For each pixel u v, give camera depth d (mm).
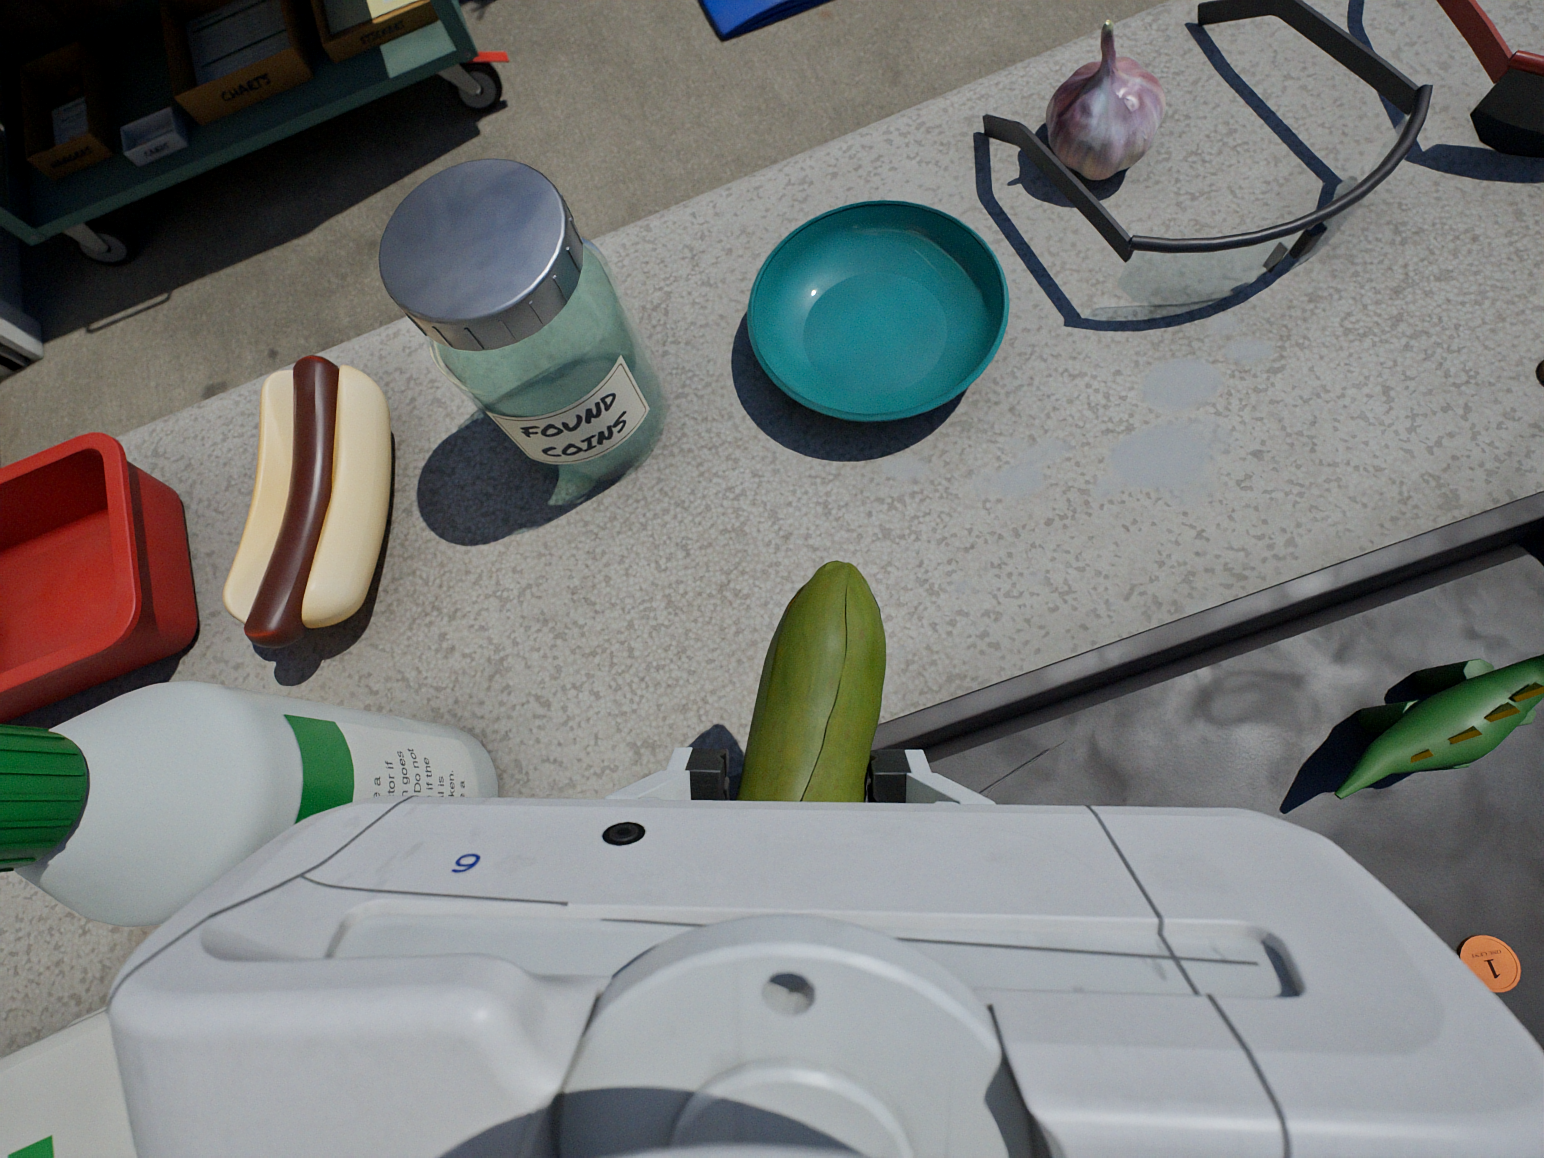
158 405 1387
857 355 372
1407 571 285
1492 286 343
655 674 346
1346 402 337
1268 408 342
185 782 190
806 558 352
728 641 346
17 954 351
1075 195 349
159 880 188
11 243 1542
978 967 108
